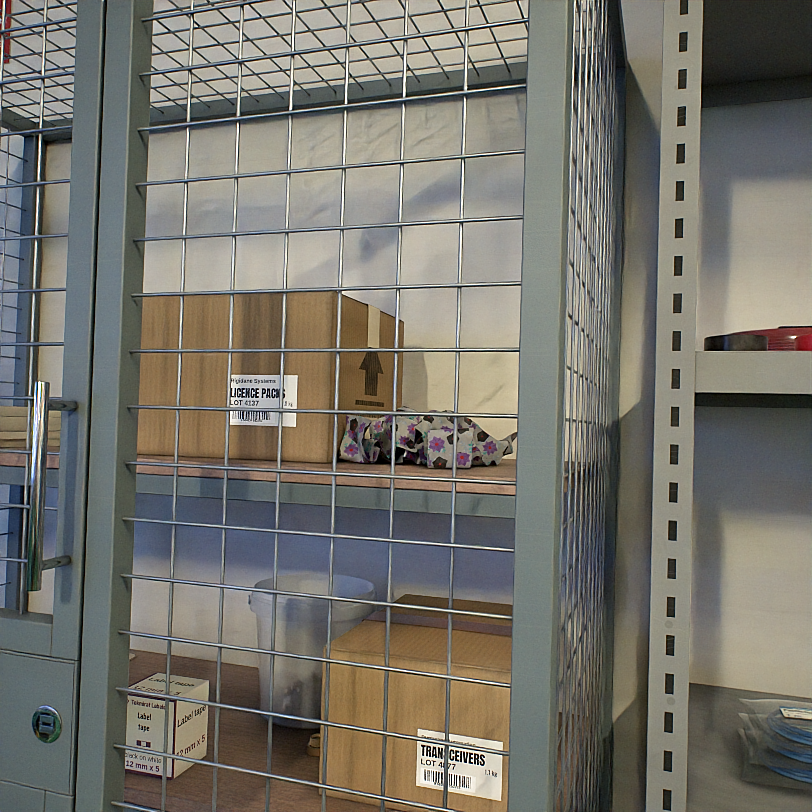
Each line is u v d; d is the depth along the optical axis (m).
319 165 1.411
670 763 0.765
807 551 1.134
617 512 1.223
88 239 0.706
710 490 1.179
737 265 1.177
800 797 0.811
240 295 1.005
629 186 1.232
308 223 1.415
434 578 1.316
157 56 1.534
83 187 0.710
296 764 1.016
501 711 0.869
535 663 0.563
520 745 0.565
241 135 1.466
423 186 1.345
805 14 0.981
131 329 0.705
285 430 0.979
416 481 0.834
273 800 0.919
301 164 1.423
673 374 0.775
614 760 1.212
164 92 1.526
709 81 1.175
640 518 1.211
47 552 1.583
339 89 1.365
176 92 1.517
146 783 0.952
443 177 1.334
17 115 1.542
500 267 1.296
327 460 0.963
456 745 0.592
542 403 0.568
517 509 0.571
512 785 0.566
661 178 0.785
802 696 1.130
